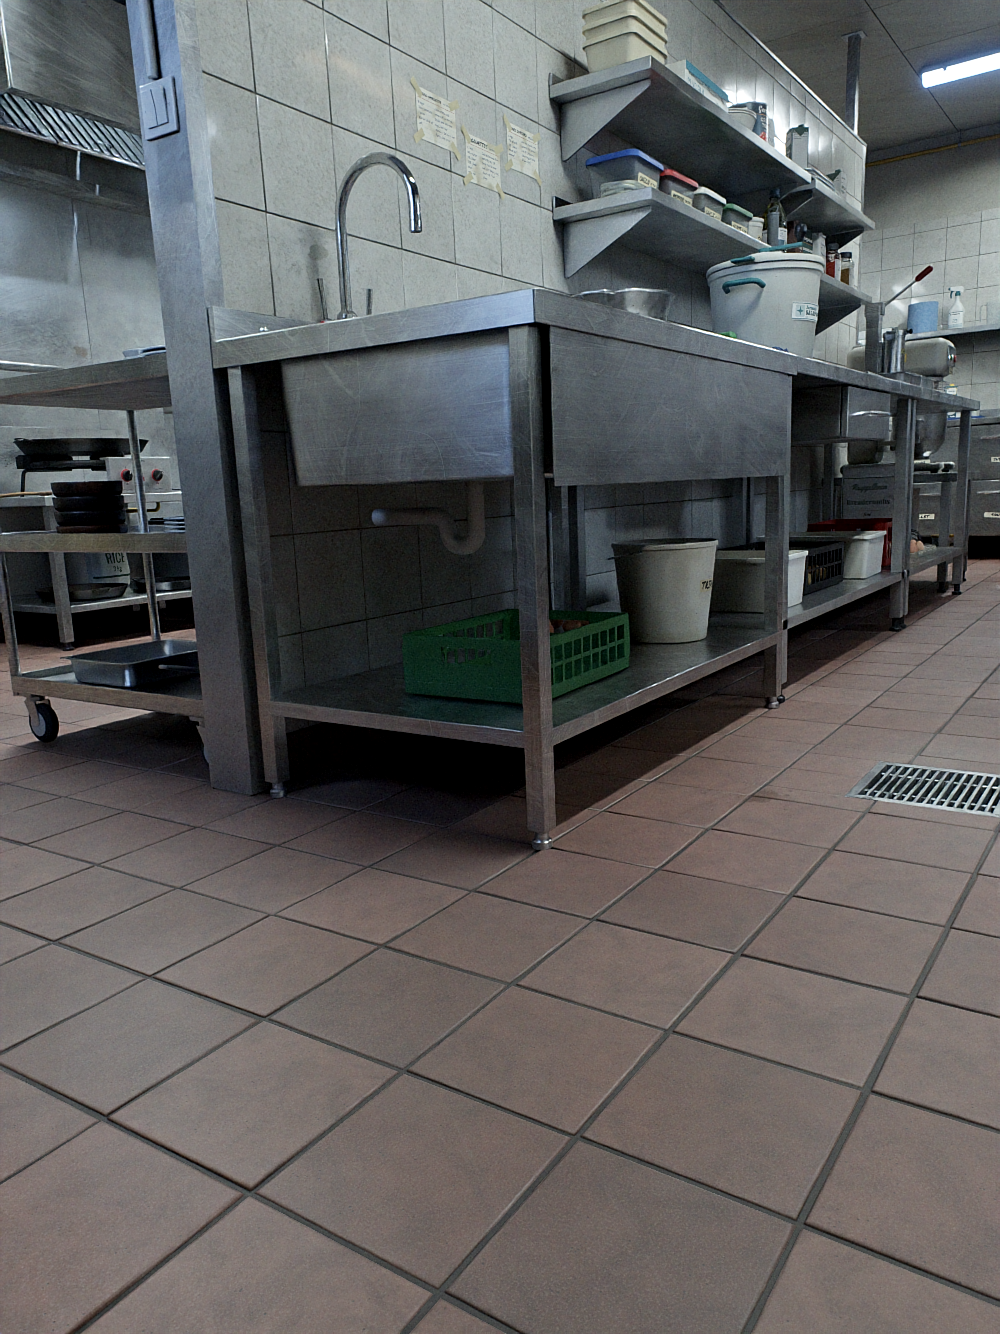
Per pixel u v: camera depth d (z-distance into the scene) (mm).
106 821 1876
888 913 1352
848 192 4971
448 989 1193
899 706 2523
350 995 1190
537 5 2619
